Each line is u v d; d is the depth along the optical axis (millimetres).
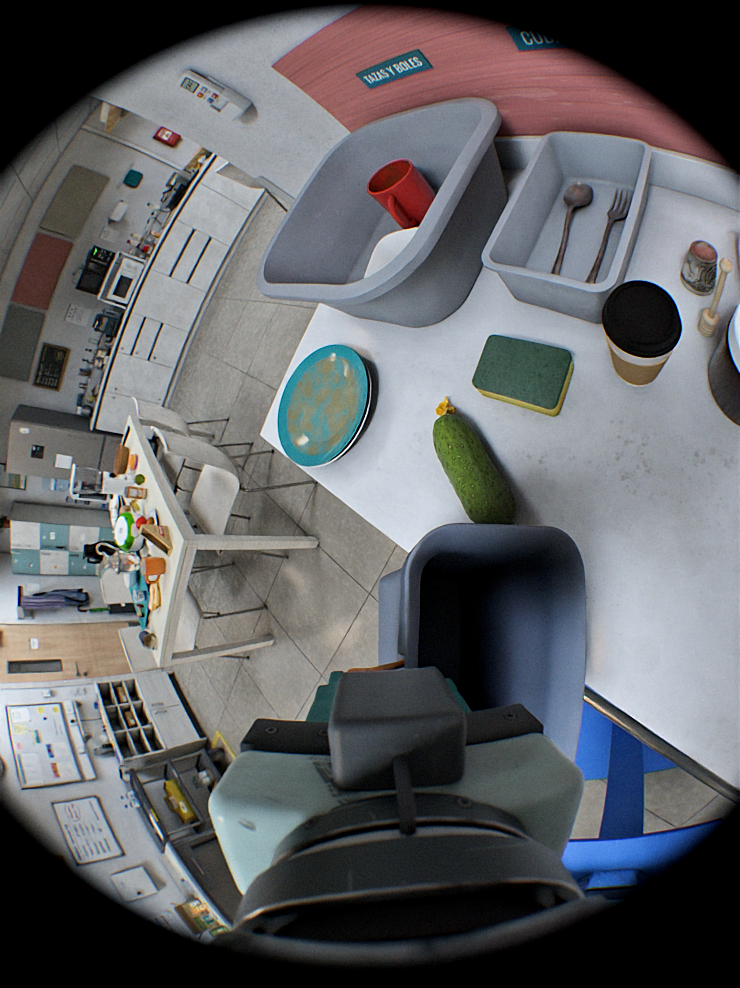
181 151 2321
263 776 65
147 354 3083
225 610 2308
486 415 361
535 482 321
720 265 130
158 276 2719
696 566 212
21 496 2971
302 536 1717
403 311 367
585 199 276
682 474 229
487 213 318
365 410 445
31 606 2538
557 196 299
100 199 2092
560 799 51
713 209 172
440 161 361
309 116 369
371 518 444
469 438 335
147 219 2619
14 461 2348
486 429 360
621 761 570
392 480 430
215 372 2829
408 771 56
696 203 186
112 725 2206
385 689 82
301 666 1764
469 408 374
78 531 3415
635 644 237
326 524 1743
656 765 658
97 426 3024
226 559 2339
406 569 172
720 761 141
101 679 2587
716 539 202
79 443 2871
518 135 276
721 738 151
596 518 280
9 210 1155
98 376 3091
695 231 197
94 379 3070
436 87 239
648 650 228
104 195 2094
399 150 369
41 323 2365
